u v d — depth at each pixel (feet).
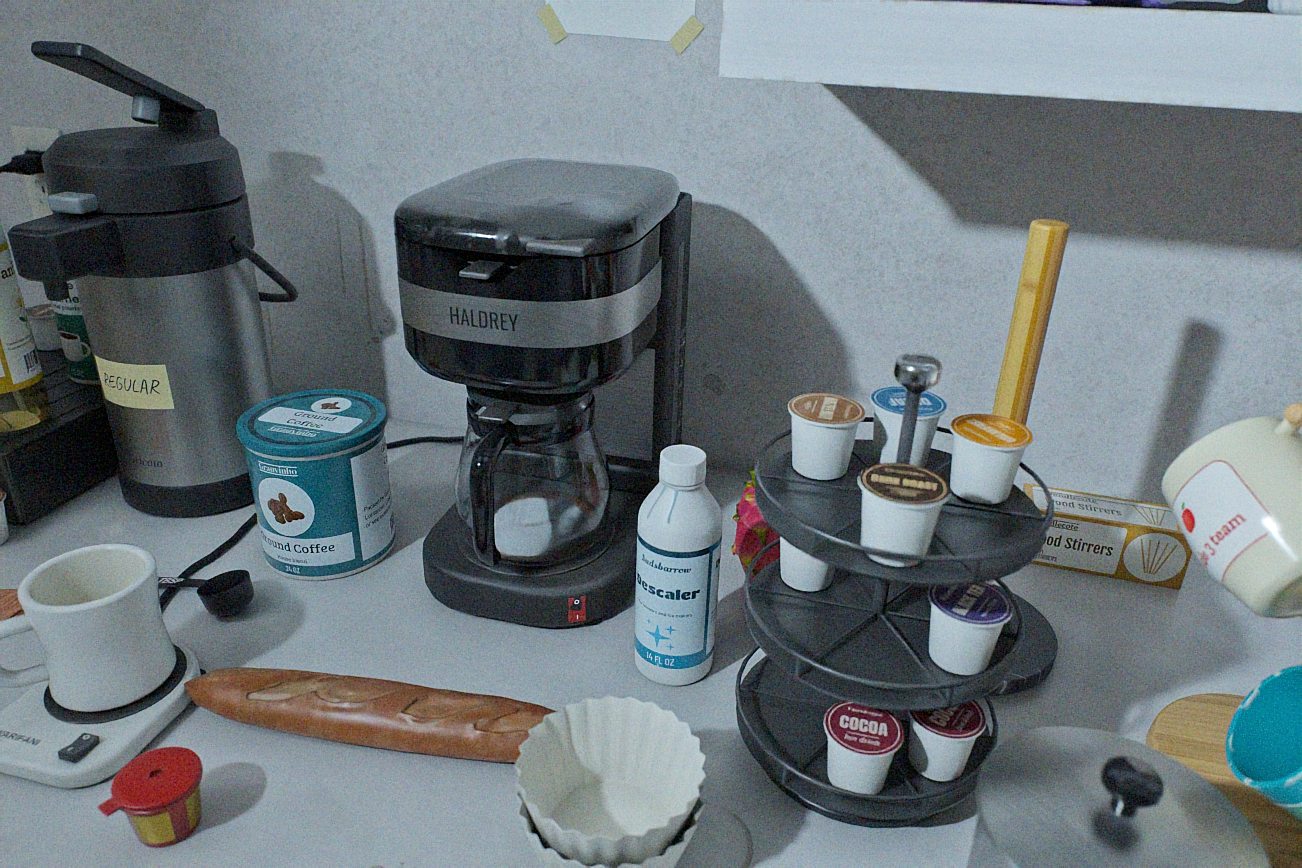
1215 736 2.238
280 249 3.623
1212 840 1.433
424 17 3.111
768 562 2.667
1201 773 2.131
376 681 2.243
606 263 2.189
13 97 3.641
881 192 2.977
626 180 2.548
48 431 3.015
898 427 2.032
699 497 2.235
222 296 2.879
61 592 2.211
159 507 3.044
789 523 1.869
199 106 2.920
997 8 1.813
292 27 3.240
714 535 2.256
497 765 2.155
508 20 3.046
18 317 2.900
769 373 3.328
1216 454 1.783
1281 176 2.683
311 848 1.933
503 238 2.122
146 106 2.771
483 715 2.146
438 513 3.155
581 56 3.035
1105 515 2.912
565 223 2.144
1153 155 2.743
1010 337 2.250
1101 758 1.574
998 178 2.874
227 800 2.037
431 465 3.462
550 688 2.395
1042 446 3.189
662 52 2.967
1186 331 2.921
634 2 2.924
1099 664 2.559
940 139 2.869
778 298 3.206
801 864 1.940
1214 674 2.537
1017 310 2.216
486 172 2.589
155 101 2.788
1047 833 1.437
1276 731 1.913
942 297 3.065
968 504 1.964
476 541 2.383
